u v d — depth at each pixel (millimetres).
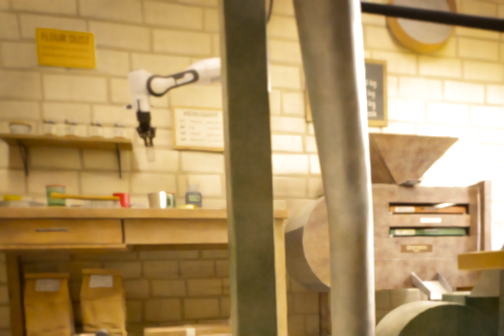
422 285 2445
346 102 640
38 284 2380
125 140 2537
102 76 2650
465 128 3271
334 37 571
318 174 3016
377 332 924
